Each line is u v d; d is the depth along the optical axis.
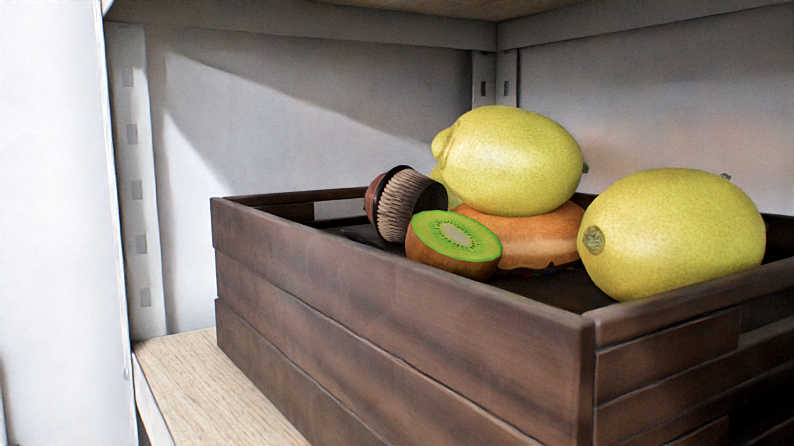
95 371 0.550
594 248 0.283
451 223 0.346
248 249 0.426
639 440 0.200
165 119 0.554
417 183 0.454
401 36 0.645
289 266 0.362
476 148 0.354
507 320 0.199
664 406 0.205
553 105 0.660
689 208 0.267
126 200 0.524
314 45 0.622
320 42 0.625
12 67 0.486
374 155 0.678
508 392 0.202
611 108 0.594
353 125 0.659
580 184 0.637
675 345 0.204
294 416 0.377
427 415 0.245
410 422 0.257
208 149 0.578
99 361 0.551
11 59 0.485
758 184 0.479
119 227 0.490
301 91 0.621
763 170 0.475
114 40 0.502
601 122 0.606
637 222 0.269
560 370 0.181
